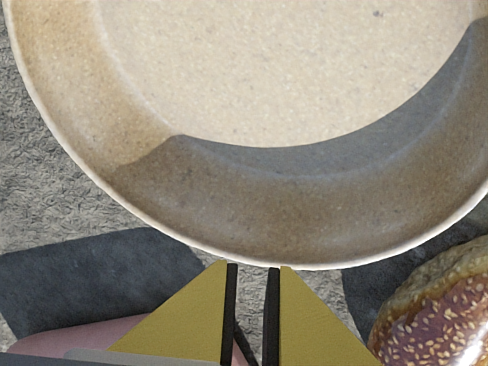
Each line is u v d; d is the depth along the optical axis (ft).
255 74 1.085
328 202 1.114
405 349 1.112
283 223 1.126
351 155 1.098
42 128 1.219
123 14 1.094
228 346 0.608
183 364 0.564
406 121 1.060
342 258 1.085
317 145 1.105
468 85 1.011
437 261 1.119
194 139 1.146
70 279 1.330
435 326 1.090
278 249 1.116
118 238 1.271
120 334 1.265
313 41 1.047
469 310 1.073
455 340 1.089
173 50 1.099
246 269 1.237
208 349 0.590
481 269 1.066
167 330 0.602
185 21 1.077
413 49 1.018
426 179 1.054
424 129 1.057
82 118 1.121
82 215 1.270
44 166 1.248
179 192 1.143
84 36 1.105
